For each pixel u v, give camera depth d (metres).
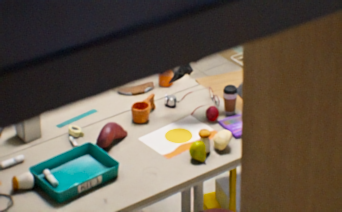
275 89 1.893
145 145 3.909
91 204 3.541
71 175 3.713
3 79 1.012
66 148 3.899
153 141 3.933
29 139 3.946
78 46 1.067
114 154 3.851
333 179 1.796
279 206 1.972
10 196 3.591
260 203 2.032
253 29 1.213
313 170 1.844
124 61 1.103
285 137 1.900
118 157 3.830
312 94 1.794
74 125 4.000
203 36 1.165
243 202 2.090
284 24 1.245
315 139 1.817
